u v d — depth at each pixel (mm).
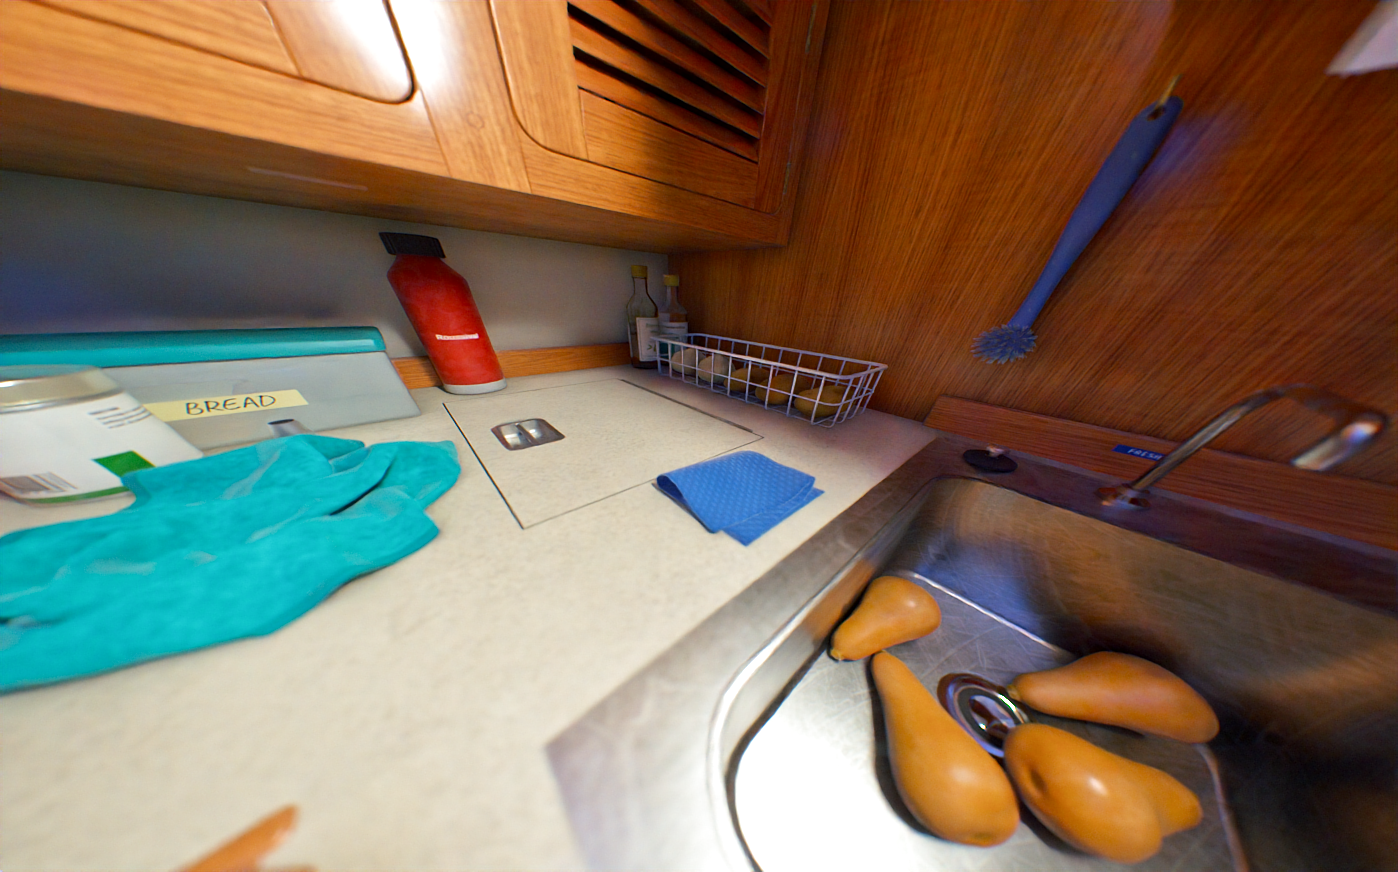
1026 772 209
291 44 177
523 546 211
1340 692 204
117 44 151
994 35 286
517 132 249
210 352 279
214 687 133
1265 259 241
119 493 239
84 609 140
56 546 163
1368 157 205
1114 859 176
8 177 276
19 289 301
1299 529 264
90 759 112
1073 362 333
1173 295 275
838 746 240
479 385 484
